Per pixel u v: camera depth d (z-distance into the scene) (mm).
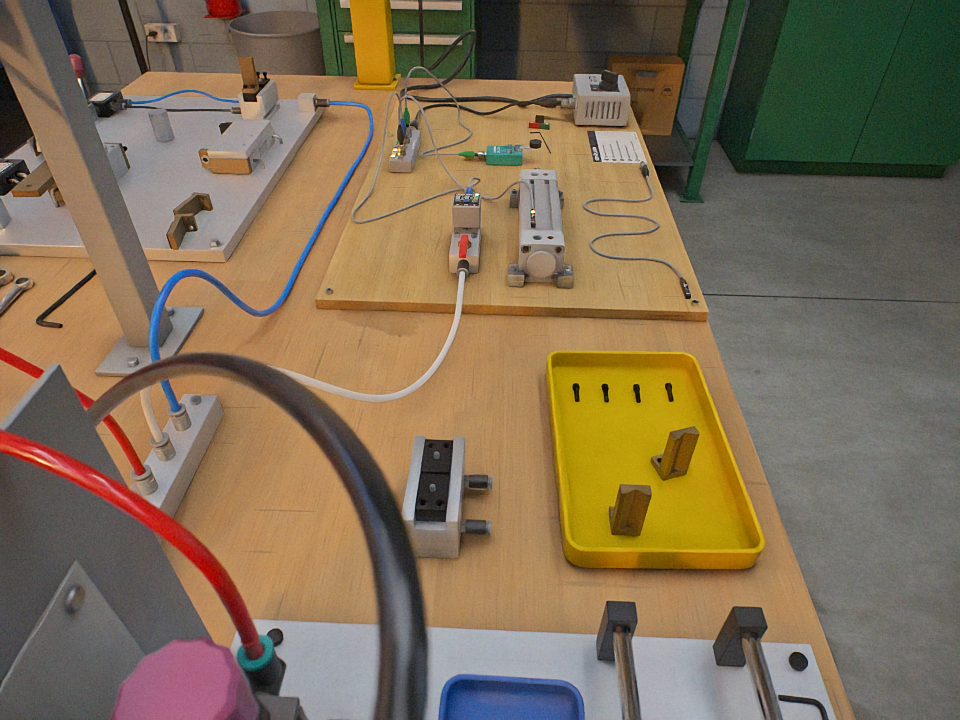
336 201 817
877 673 1242
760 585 419
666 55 3023
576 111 978
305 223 779
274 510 460
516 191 786
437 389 558
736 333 2049
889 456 1662
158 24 3005
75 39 3085
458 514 411
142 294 555
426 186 831
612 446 505
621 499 417
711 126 2532
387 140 946
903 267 2359
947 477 1612
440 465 436
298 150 944
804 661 365
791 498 1557
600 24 2949
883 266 2363
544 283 664
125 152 896
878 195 2804
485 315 640
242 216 759
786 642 391
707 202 2737
